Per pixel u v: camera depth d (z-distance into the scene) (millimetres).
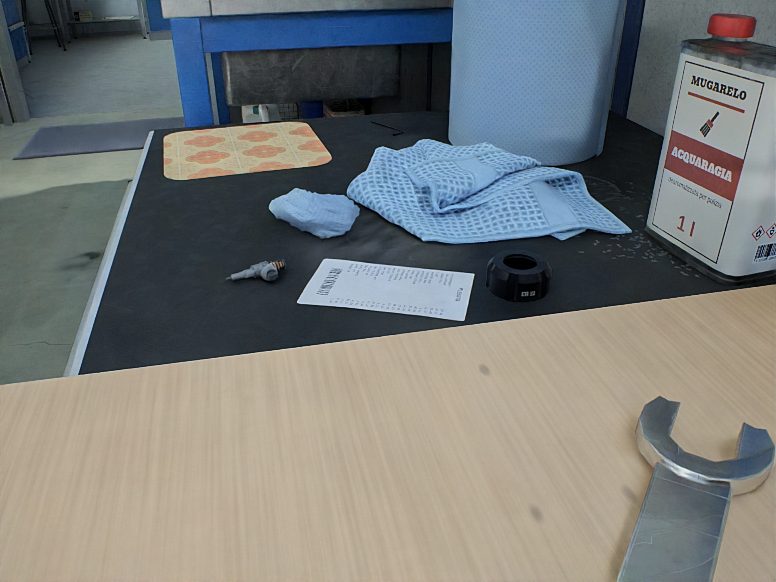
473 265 544
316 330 459
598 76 727
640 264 545
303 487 162
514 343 217
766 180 468
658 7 864
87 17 6425
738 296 244
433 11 1160
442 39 1188
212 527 151
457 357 210
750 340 218
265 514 155
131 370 204
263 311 481
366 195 637
